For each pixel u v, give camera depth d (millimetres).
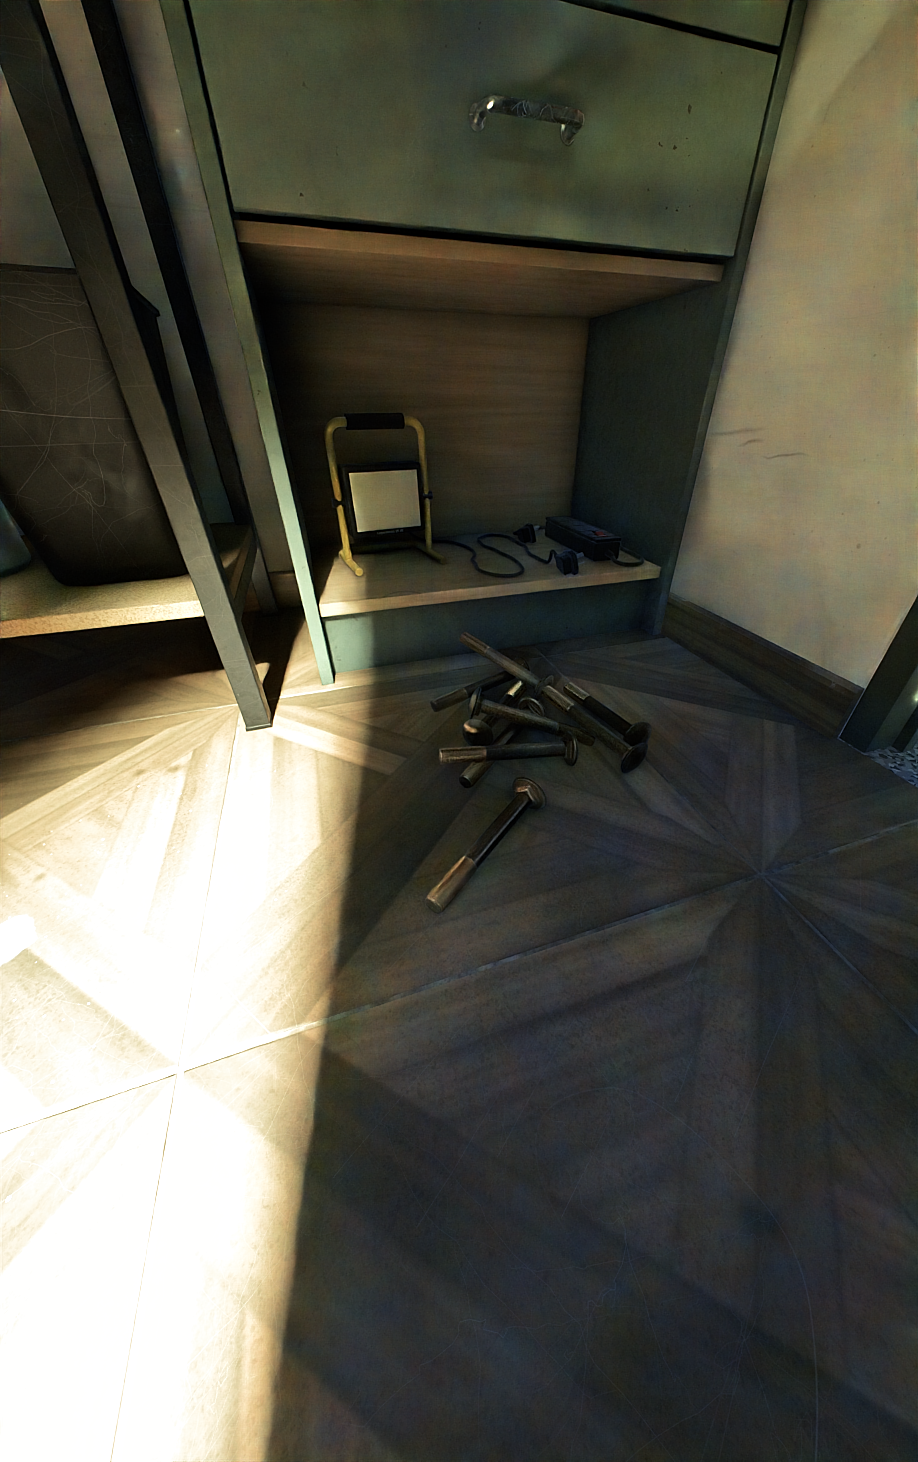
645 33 443
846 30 453
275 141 408
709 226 543
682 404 689
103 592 536
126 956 361
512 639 807
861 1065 301
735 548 687
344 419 693
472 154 451
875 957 360
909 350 454
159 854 442
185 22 362
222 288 702
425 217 464
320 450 833
